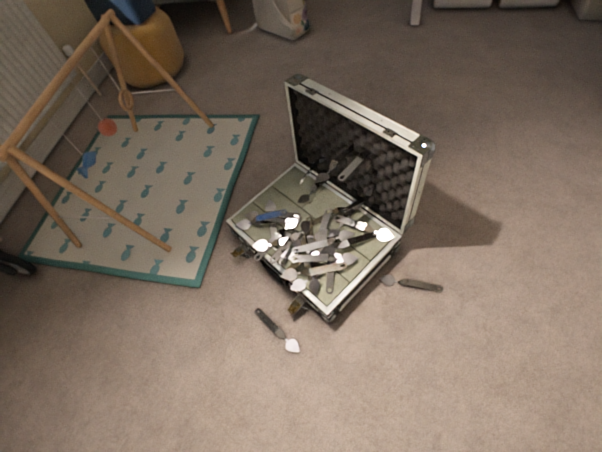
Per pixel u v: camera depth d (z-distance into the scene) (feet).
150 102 5.517
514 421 2.624
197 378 3.145
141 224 4.168
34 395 3.243
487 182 3.838
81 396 3.183
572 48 4.875
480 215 3.633
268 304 3.440
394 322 3.179
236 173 4.386
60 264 4.022
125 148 4.965
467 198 3.765
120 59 5.163
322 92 3.002
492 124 4.283
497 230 3.515
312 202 3.634
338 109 2.845
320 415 2.852
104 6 4.803
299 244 3.296
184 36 6.528
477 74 4.819
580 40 4.951
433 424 2.699
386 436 2.703
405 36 5.532
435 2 5.757
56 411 3.135
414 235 3.619
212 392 3.062
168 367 3.232
